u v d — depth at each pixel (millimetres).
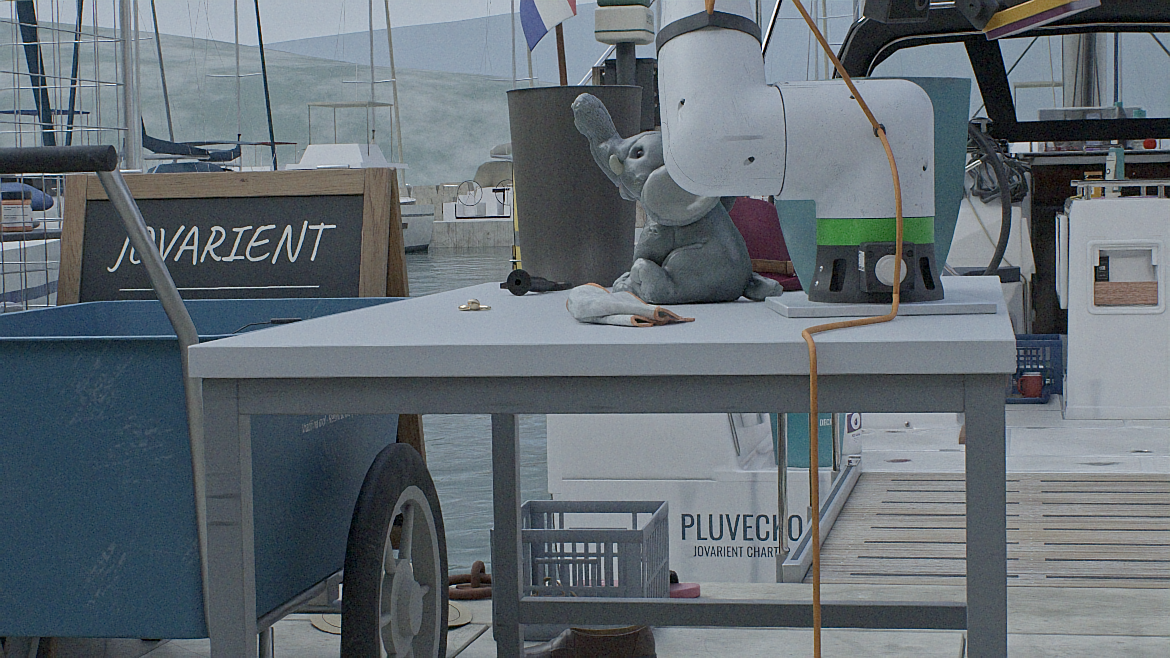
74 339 2831
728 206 2893
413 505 3423
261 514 2986
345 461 3372
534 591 4721
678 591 4694
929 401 2102
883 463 6937
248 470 2249
